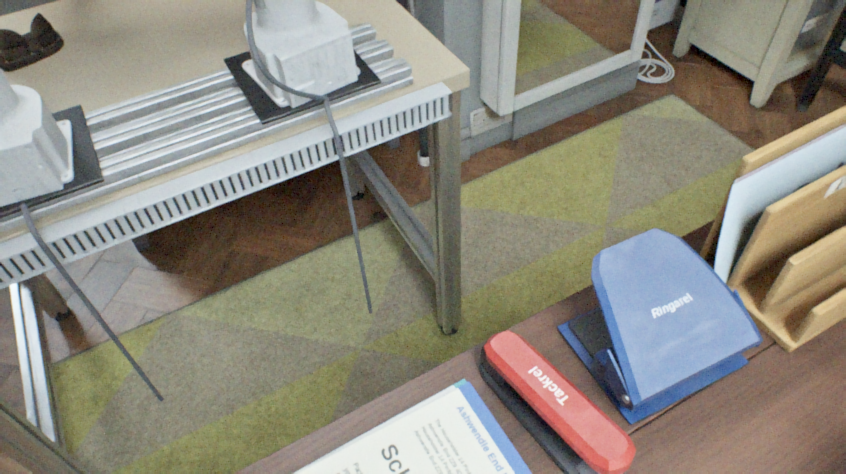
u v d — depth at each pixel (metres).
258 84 0.892
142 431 1.379
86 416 1.409
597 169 1.848
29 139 0.716
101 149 0.833
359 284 1.614
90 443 1.366
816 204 0.507
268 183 0.875
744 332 0.474
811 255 0.476
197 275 1.669
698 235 0.595
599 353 0.484
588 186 1.804
